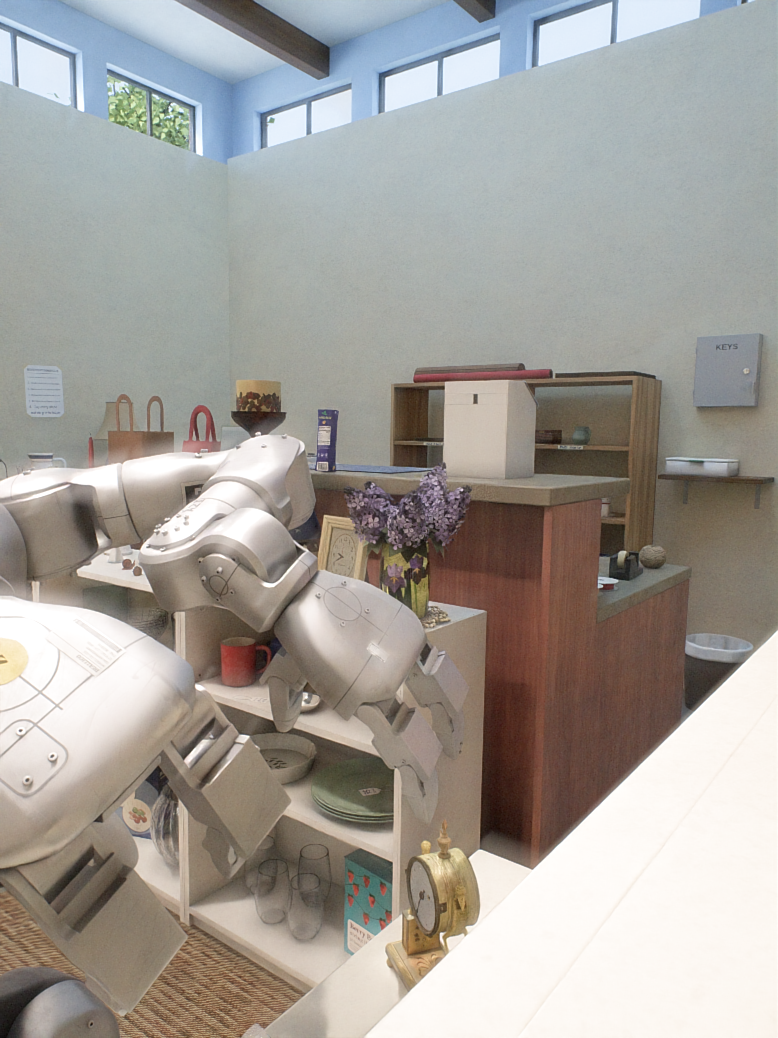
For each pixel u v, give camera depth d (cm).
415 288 430.5
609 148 358.8
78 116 427.5
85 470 61.6
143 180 463.0
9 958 171.1
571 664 172.2
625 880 15.6
